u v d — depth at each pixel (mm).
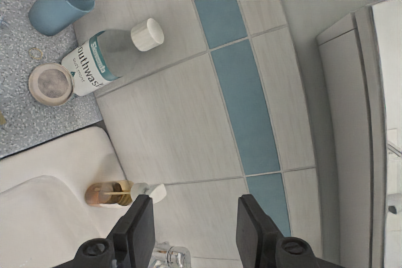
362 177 159
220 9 252
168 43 291
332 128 257
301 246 63
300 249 60
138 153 379
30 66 267
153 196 261
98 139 370
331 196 285
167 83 313
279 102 264
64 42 327
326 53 200
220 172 330
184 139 333
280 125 273
